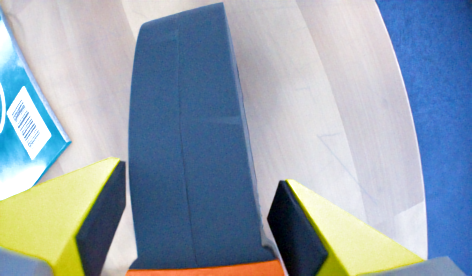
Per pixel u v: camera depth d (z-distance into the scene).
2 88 0.121
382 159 0.116
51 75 0.121
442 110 0.780
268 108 0.116
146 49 0.074
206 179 0.058
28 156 0.128
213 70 0.066
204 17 0.076
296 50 0.109
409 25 0.730
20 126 0.125
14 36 0.118
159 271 0.054
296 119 0.116
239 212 0.056
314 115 0.115
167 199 0.058
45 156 0.127
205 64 0.068
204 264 0.053
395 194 0.119
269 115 0.117
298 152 0.119
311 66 0.110
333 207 0.059
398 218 0.122
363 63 0.107
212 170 0.058
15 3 0.113
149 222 0.058
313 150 0.118
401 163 0.116
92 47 0.116
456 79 0.747
